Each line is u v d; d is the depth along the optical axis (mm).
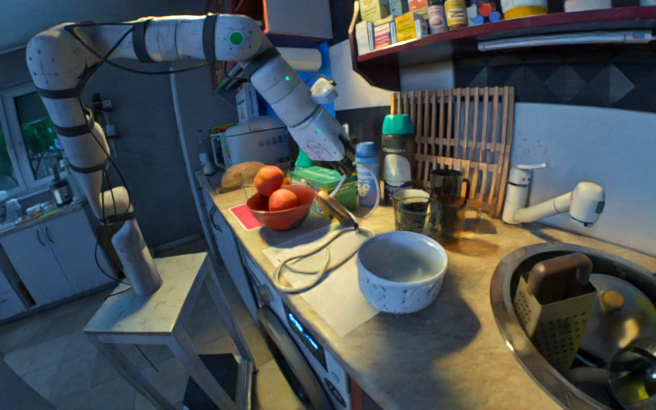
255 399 902
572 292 223
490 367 198
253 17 1002
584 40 210
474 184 553
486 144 509
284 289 378
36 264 1203
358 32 552
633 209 271
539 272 209
